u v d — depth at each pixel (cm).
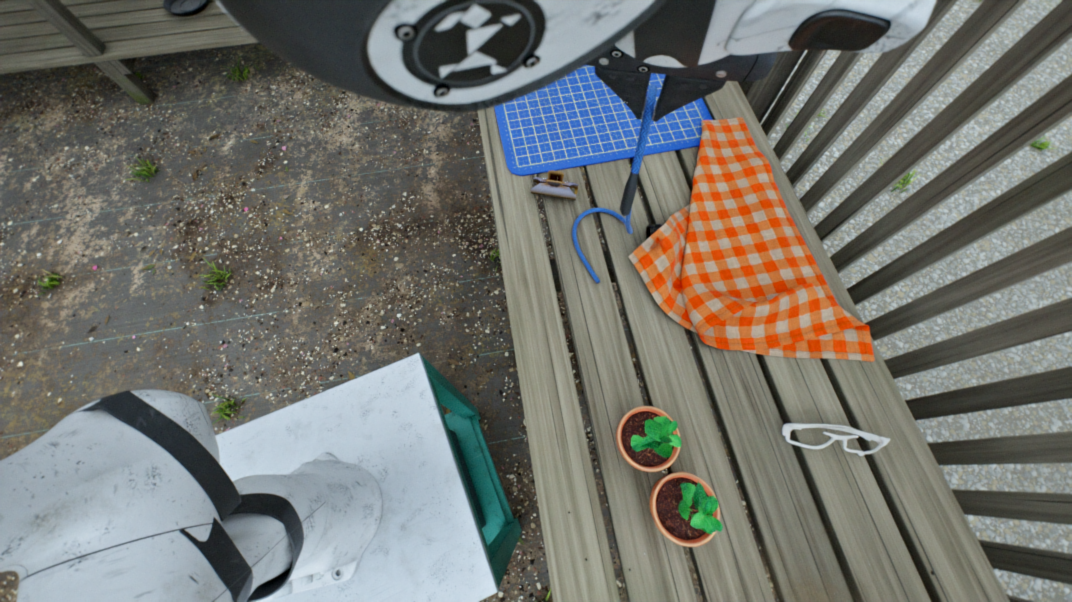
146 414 32.2
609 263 74.7
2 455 132.5
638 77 25.4
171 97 197.0
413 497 62.8
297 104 194.0
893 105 71.6
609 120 85.4
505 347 144.8
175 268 159.3
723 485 57.8
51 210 171.2
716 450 59.6
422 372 70.6
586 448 60.0
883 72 72.4
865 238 81.6
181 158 181.6
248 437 66.6
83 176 178.2
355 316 150.3
